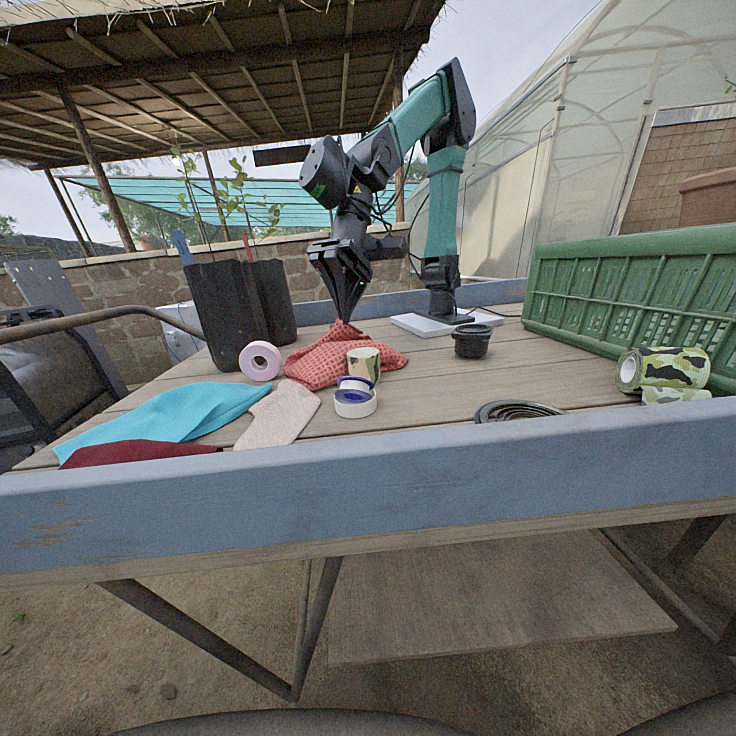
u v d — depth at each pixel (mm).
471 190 3155
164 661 708
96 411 1595
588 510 179
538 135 2086
